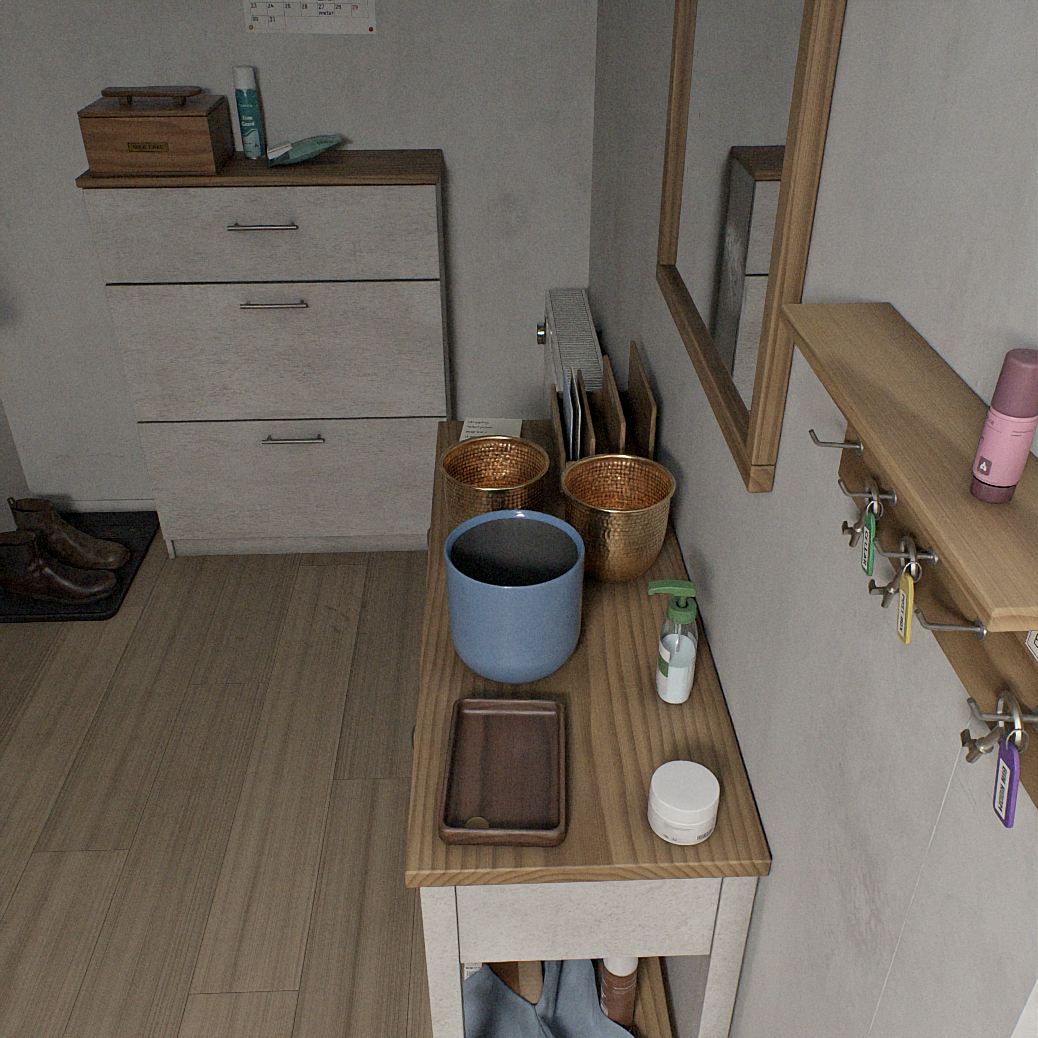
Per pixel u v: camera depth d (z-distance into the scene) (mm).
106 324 2718
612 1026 1481
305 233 2355
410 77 2415
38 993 1748
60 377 2795
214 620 2617
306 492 2732
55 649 2521
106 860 1983
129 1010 1721
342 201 2319
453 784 1055
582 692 1183
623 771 1079
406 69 2405
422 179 2293
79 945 1826
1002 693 475
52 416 2858
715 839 1003
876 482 663
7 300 2672
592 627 1285
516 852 990
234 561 2841
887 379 567
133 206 2308
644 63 1681
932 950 630
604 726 1136
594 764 1088
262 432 2630
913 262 636
